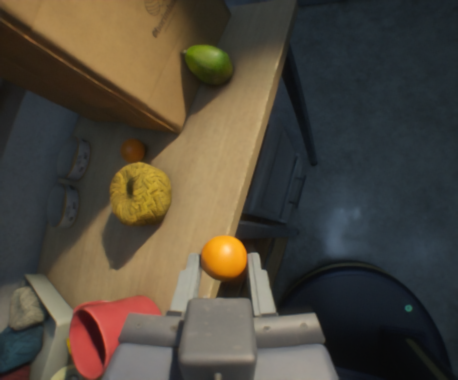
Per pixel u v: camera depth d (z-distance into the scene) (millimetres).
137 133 365
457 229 739
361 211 923
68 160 454
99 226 369
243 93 288
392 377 493
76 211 404
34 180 435
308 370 84
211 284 261
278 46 279
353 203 944
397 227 843
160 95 266
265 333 106
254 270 173
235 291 880
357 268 684
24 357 372
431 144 826
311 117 1091
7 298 428
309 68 1137
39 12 137
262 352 94
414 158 851
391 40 963
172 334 104
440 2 898
